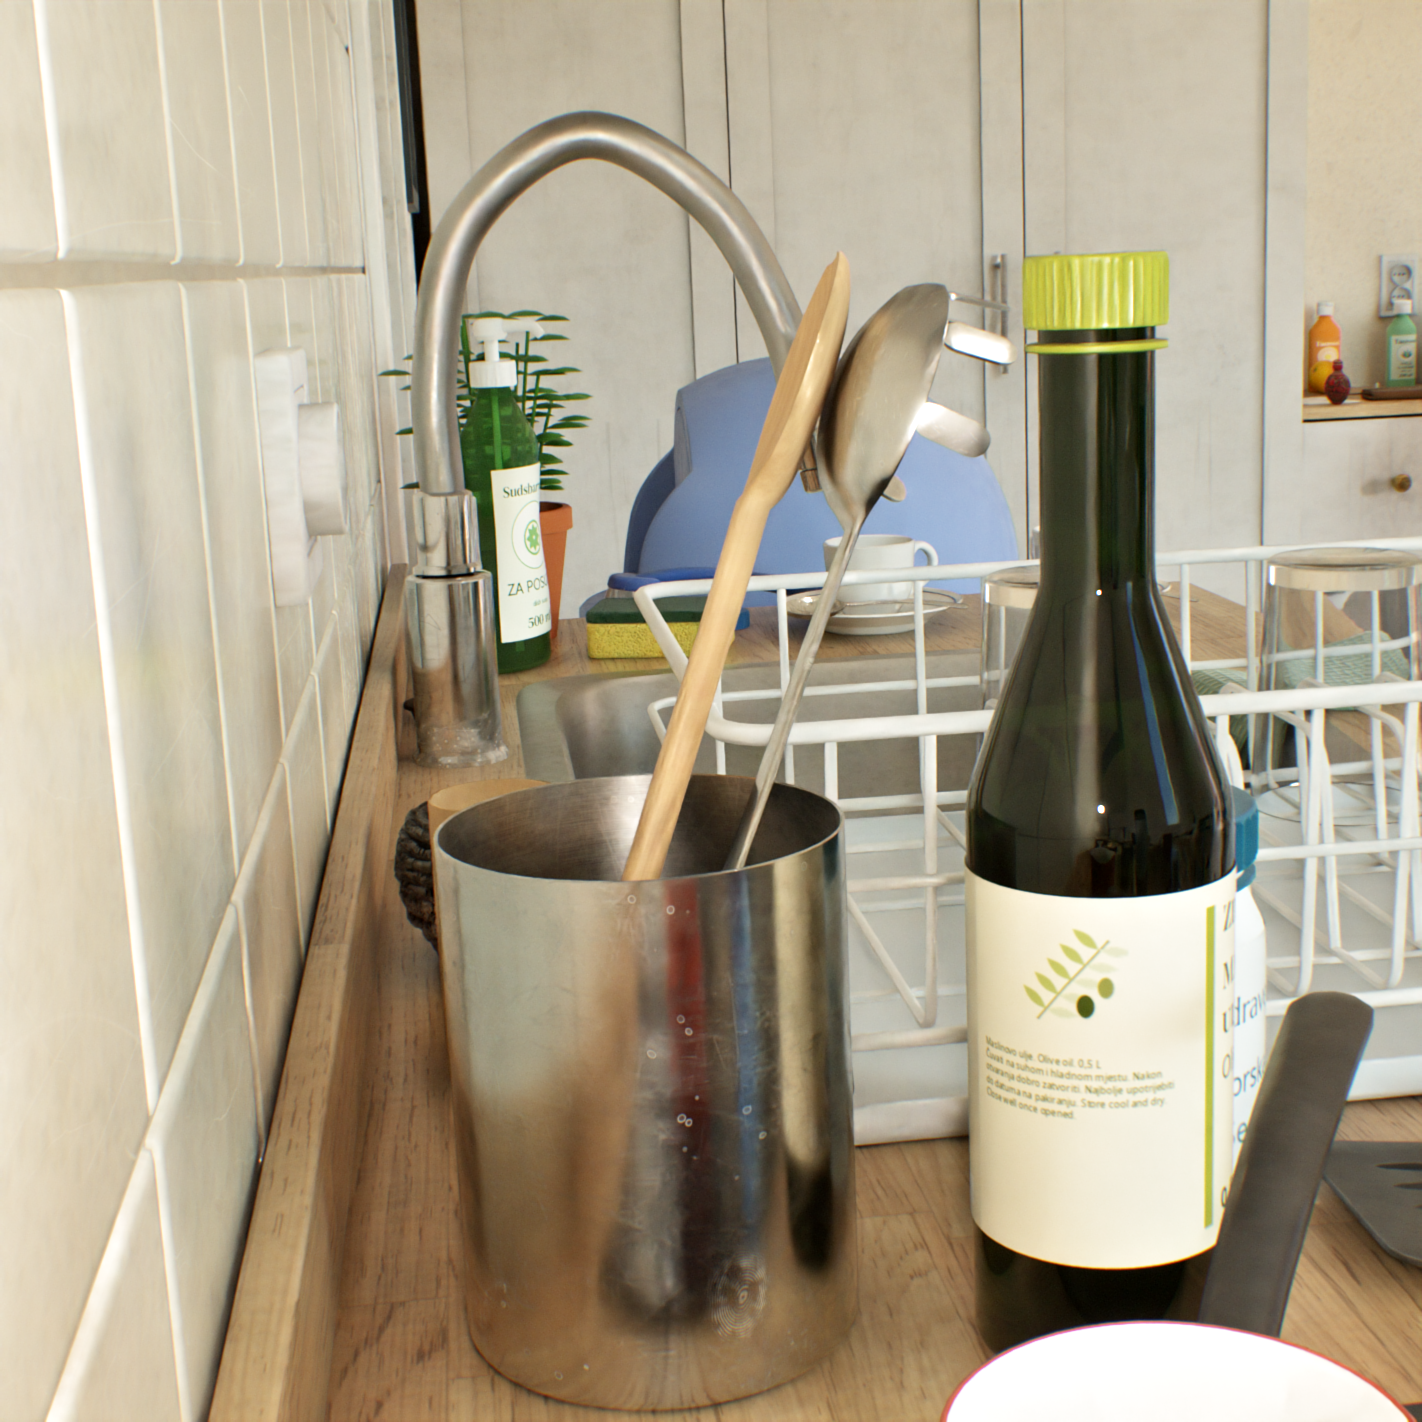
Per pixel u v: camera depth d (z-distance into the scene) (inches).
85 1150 12.56
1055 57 139.34
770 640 58.38
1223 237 143.45
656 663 55.76
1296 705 25.05
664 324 140.11
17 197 12.43
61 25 14.28
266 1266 18.42
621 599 58.49
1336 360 153.28
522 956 18.80
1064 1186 19.02
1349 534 154.91
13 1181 10.70
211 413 21.30
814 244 140.23
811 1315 19.92
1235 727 46.31
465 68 135.29
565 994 18.70
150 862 15.63
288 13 36.46
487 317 56.21
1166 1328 13.32
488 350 54.60
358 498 48.51
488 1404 19.77
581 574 142.83
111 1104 13.49
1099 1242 19.04
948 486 79.79
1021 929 18.75
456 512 44.36
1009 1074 19.16
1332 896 27.98
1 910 10.84
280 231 31.44
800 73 137.88
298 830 27.83
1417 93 166.58
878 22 137.82
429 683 44.85
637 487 142.09
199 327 20.77
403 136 108.06
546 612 56.15
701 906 18.51
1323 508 154.27
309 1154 20.72
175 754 17.26
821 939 19.45
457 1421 19.50
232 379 23.48
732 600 22.02
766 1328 19.56
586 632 60.90
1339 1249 22.07
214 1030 18.53
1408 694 25.20
